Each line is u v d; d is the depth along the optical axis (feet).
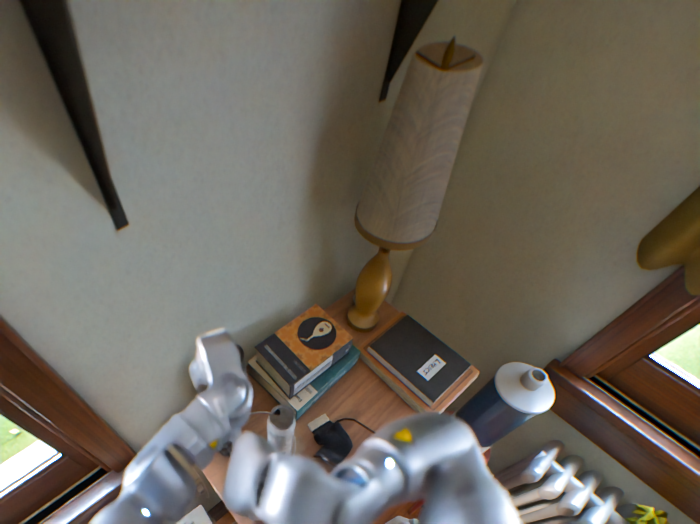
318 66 1.177
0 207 0.858
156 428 2.018
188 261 1.360
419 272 2.880
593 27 1.486
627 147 1.591
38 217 0.926
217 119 1.069
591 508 2.387
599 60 1.521
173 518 0.871
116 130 0.913
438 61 1.269
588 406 2.262
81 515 1.905
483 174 2.118
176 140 1.030
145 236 1.168
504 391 2.200
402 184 1.386
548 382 2.227
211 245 1.384
